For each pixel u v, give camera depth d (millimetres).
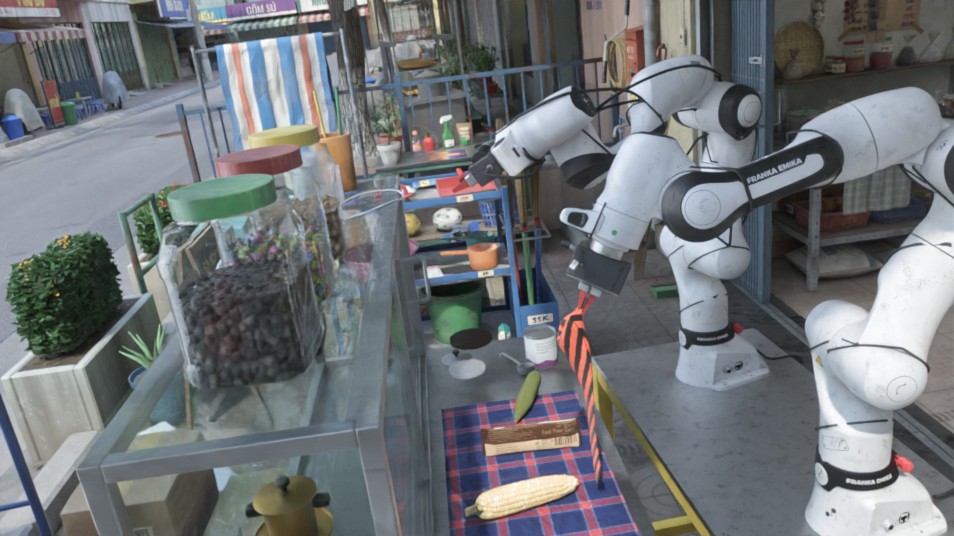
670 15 4040
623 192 1106
